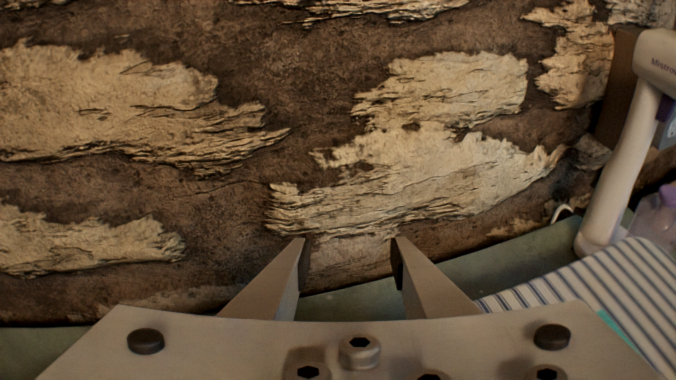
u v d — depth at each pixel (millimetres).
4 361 315
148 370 51
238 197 454
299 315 417
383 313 416
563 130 557
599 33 480
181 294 479
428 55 433
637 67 362
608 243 446
